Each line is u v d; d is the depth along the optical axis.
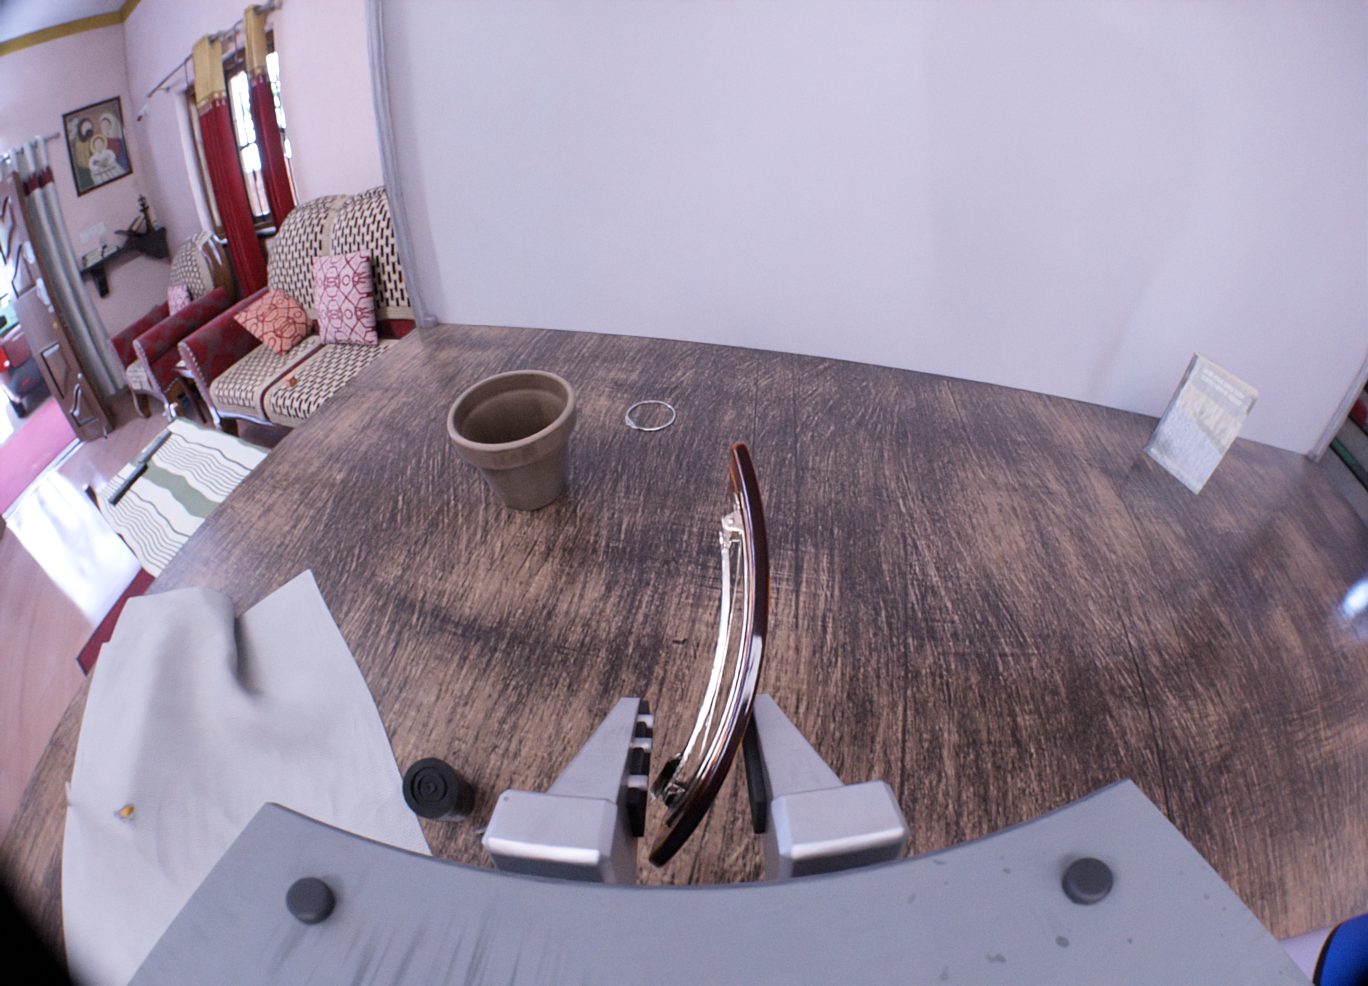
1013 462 0.500
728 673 0.310
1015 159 0.452
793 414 0.556
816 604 0.357
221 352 1.462
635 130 0.517
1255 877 0.108
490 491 0.437
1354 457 1.154
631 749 0.076
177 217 1.900
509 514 0.416
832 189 0.527
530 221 0.610
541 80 0.485
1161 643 0.298
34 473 1.198
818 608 0.354
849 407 0.573
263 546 0.346
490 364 0.628
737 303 0.643
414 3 0.411
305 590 0.318
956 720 0.275
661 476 0.466
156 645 0.190
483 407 0.414
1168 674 0.273
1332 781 0.125
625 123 0.513
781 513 0.433
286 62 1.320
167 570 0.292
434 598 0.337
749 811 0.233
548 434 0.358
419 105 0.510
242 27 1.146
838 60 0.430
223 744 0.188
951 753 0.256
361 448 0.475
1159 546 0.390
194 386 2.145
